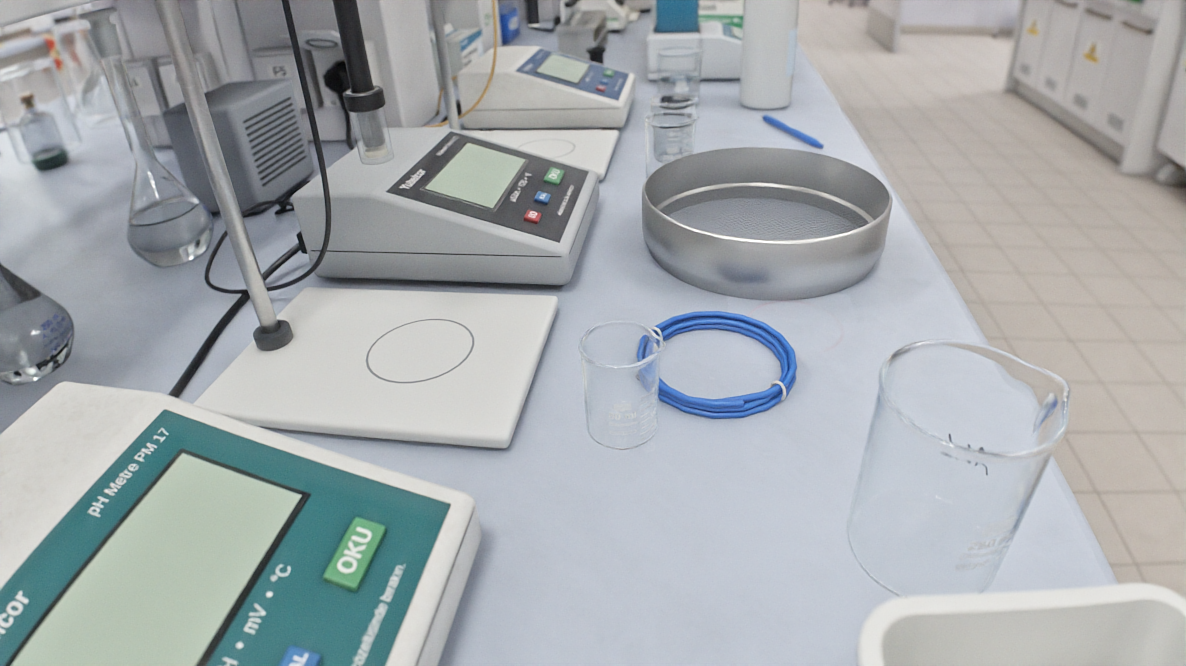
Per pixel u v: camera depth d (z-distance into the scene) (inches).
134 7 32.93
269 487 10.40
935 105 153.03
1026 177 113.03
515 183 22.12
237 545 9.42
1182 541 46.96
